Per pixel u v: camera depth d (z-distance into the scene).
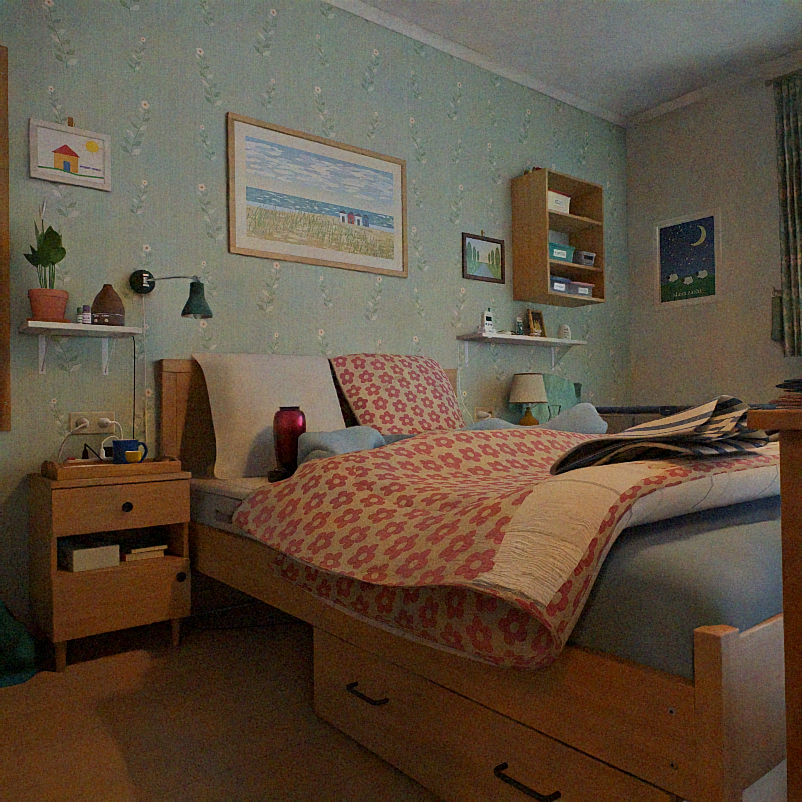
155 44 2.505
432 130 3.341
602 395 4.158
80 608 1.956
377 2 3.053
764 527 1.139
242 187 2.699
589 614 1.000
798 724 0.813
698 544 1.019
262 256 2.735
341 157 2.994
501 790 1.135
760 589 0.947
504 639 1.021
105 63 2.395
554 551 0.917
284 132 2.809
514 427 2.552
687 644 0.888
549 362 3.855
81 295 2.331
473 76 3.524
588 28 3.289
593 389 4.103
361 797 1.300
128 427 2.419
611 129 4.271
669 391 4.136
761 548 1.011
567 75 3.750
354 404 2.771
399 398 2.793
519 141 3.735
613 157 4.279
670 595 0.909
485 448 1.797
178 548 2.202
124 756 1.471
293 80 2.863
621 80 3.817
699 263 3.972
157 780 1.372
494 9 3.120
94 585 1.980
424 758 1.294
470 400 3.465
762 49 3.508
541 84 3.820
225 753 1.477
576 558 0.905
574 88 3.903
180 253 2.548
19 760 1.461
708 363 3.942
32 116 2.249
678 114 4.082
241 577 1.928
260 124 2.740
